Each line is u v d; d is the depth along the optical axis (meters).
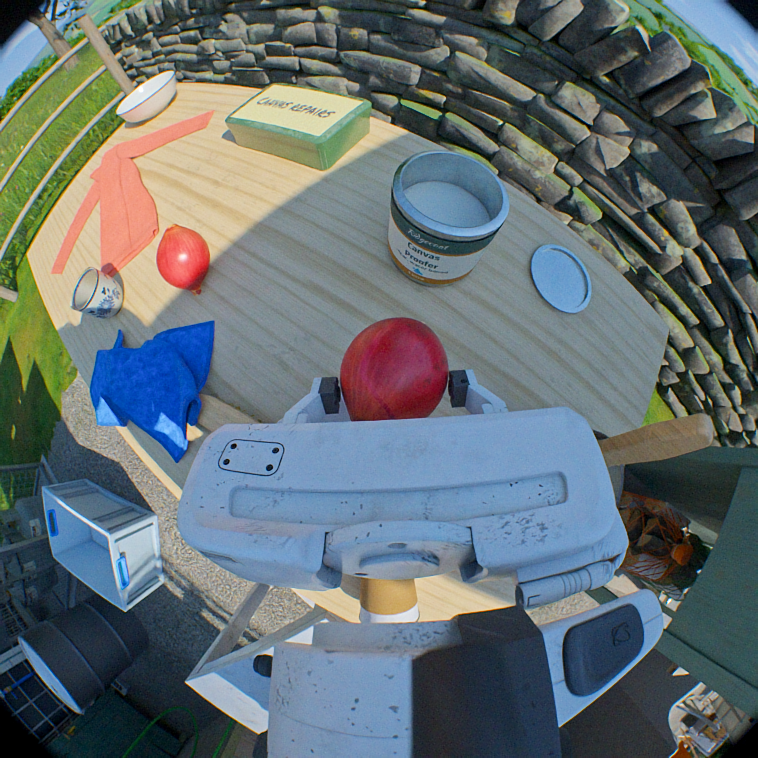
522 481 0.110
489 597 0.292
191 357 0.310
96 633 0.580
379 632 0.060
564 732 0.051
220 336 0.318
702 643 0.169
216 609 0.950
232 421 0.278
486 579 0.100
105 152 0.345
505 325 0.330
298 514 0.107
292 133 0.289
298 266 0.331
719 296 0.560
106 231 0.325
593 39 0.255
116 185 0.331
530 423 0.130
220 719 0.733
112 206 0.332
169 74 0.319
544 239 0.347
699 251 0.556
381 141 0.358
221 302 0.323
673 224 0.541
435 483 0.112
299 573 0.089
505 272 0.338
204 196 0.341
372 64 0.647
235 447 0.130
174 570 0.963
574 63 0.358
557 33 0.304
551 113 0.537
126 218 0.329
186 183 0.344
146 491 1.003
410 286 0.331
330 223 0.338
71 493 0.784
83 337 0.311
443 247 0.241
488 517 0.098
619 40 0.205
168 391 0.286
